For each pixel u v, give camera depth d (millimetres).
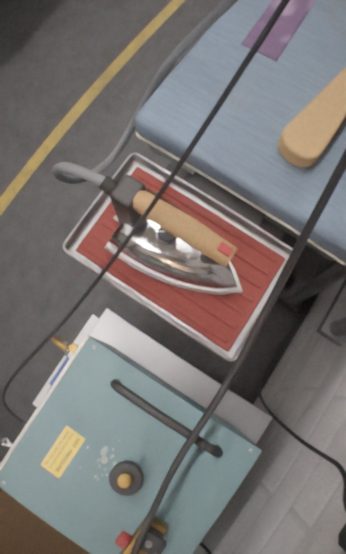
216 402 532
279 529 625
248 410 885
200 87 664
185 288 658
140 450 614
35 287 1511
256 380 1443
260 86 665
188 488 602
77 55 1728
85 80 1697
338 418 699
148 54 1726
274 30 692
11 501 1168
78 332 1478
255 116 653
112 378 637
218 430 620
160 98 659
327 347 1018
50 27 1767
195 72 671
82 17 1778
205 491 601
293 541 556
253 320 659
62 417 624
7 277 1519
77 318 1488
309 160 608
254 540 681
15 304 1498
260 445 1034
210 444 574
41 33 1760
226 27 693
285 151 617
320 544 488
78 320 1486
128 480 563
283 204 624
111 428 621
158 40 1743
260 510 755
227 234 684
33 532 1148
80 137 1638
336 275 1031
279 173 631
